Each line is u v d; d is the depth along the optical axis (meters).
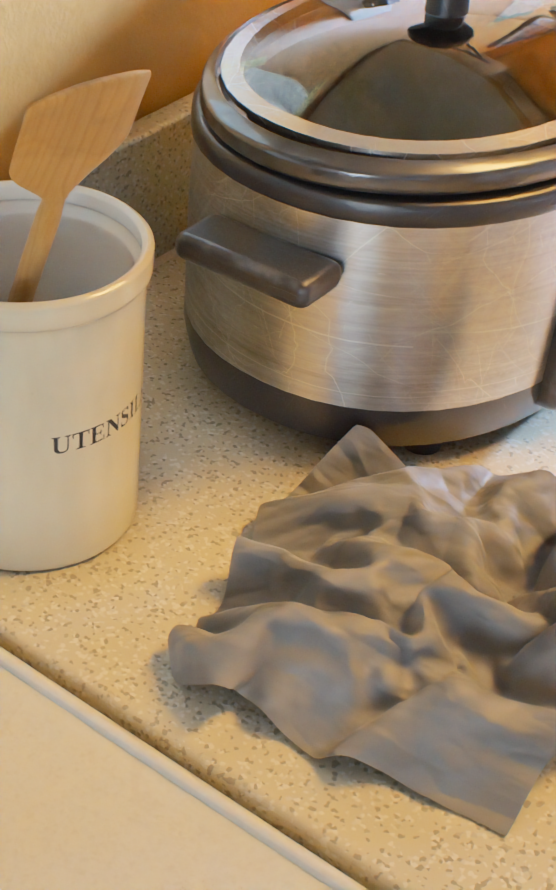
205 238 0.802
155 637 0.751
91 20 0.922
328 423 0.845
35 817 0.666
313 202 0.774
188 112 0.999
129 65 0.967
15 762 0.691
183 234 0.807
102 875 0.640
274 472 0.854
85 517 0.778
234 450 0.871
